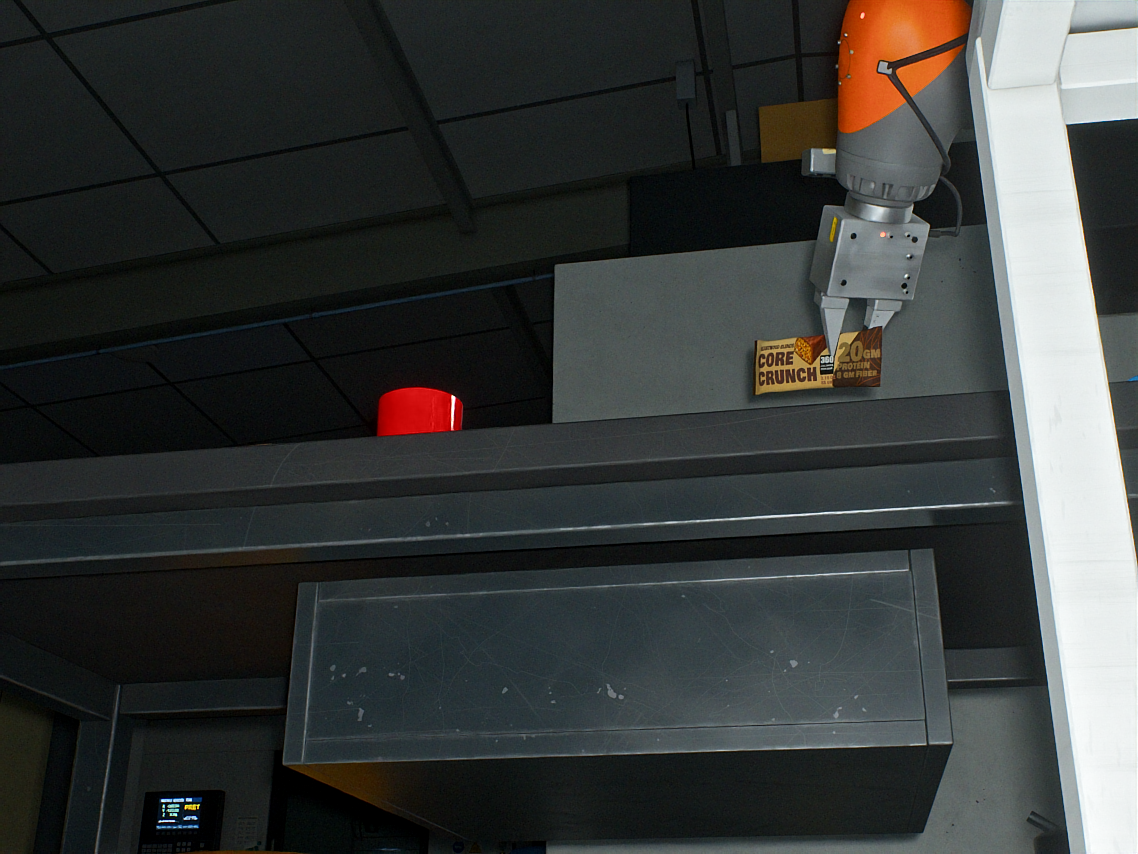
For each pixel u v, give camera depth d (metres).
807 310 3.525
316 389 10.349
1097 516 0.541
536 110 7.486
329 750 1.128
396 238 8.303
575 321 3.641
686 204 3.813
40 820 5.927
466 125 7.556
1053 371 0.568
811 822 1.451
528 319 9.585
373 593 1.175
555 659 1.122
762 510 1.049
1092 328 0.573
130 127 7.337
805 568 1.113
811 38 7.104
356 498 1.120
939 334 3.430
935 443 1.010
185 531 1.136
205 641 1.547
